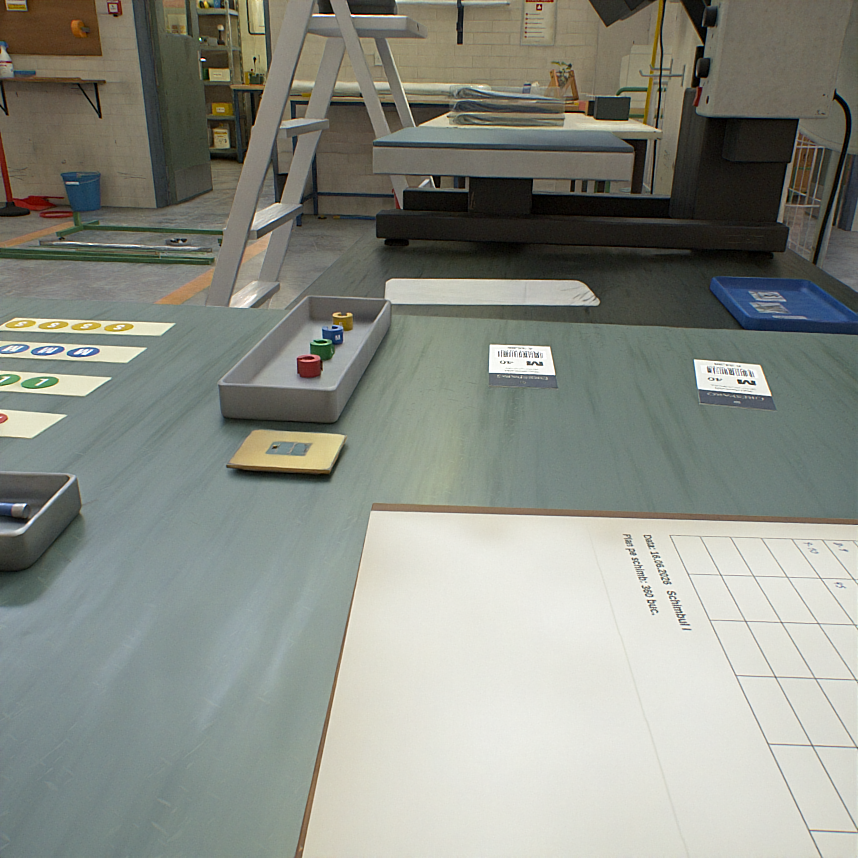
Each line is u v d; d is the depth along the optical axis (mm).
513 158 1194
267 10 5806
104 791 228
